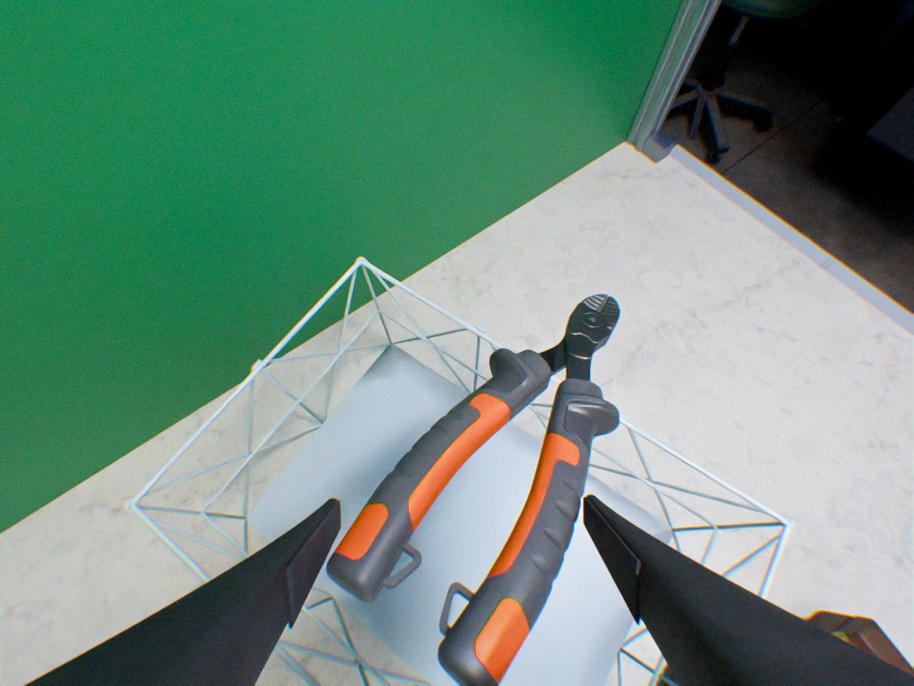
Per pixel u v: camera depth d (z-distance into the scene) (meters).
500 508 0.432
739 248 0.563
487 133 0.443
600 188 0.610
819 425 0.465
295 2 0.253
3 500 0.406
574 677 0.374
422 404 0.479
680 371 0.494
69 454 0.415
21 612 0.409
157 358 0.393
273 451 0.467
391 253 0.494
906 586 0.402
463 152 0.442
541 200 0.603
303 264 0.419
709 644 0.083
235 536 0.432
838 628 0.358
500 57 0.379
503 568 0.138
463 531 0.424
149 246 0.309
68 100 0.224
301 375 0.502
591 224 0.584
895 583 0.403
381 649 0.390
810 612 0.395
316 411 0.484
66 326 0.315
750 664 0.075
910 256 1.387
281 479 0.448
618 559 0.125
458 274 0.556
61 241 0.271
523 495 0.437
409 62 0.328
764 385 0.485
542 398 0.485
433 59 0.339
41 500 0.439
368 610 0.398
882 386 0.482
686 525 0.427
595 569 0.408
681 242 0.569
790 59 1.802
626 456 0.456
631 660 0.383
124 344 0.359
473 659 0.121
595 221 0.586
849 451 0.453
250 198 0.331
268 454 0.465
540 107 0.465
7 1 0.187
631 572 0.115
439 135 0.404
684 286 0.541
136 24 0.218
